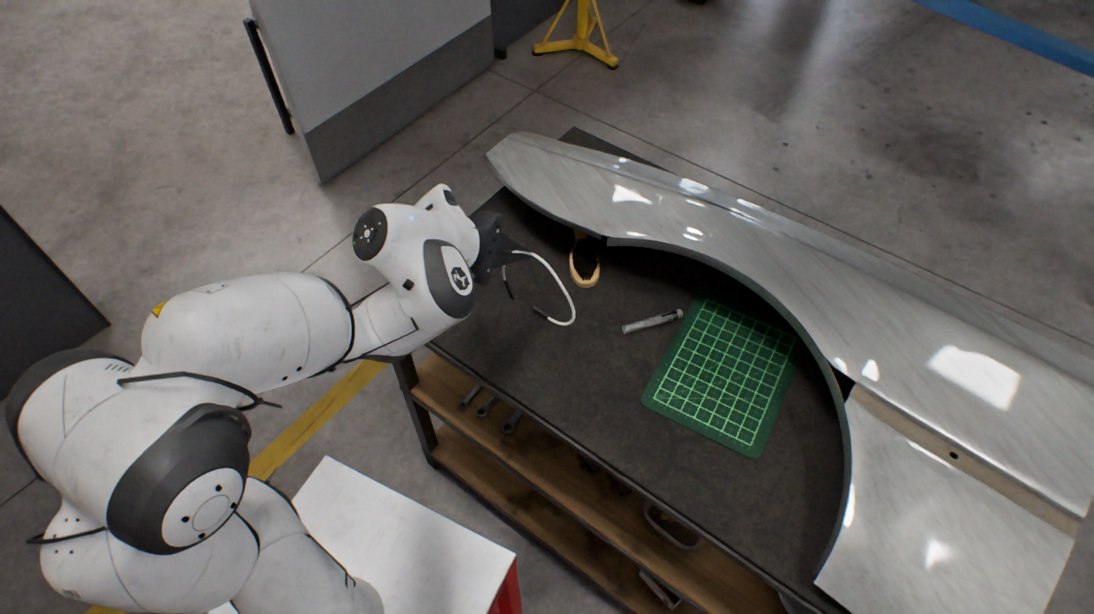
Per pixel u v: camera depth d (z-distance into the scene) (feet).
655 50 10.586
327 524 3.785
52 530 1.747
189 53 10.535
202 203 8.427
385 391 6.736
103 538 1.720
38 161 8.928
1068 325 7.245
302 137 8.003
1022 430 3.196
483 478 5.754
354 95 8.273
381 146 9.120
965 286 7.584
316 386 6.773
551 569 5.661
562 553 5.363
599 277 4.265
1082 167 8.848
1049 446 3.156
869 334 3.463
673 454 3.510
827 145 9.131
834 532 3.060
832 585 2.977
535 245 4.438
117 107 9.665
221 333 1.728
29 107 9.666
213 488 1.607
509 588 3.917
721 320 4.042
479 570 3.629
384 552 3.689
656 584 5.034
